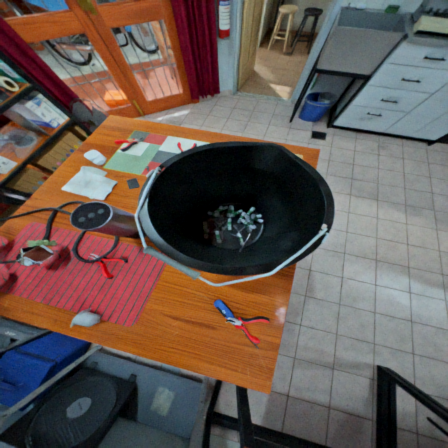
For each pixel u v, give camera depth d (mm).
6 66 965
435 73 1227
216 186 397
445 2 1103
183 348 379
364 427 958
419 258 1337
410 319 1170
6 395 792
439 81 1267
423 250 1363
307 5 2434
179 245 235
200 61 1616
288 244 252
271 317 404
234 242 456
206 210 491
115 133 647
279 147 271
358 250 1361
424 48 1116
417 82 1280
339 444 931
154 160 591
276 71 2370
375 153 1771
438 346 1109
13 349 888
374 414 979
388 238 1402
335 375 1049
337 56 1279
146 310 409
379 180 1635
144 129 656
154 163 586
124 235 388
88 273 441
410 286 1255
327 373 1052
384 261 1327
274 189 351
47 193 540
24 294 421
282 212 361
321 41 1471
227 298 420
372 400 1004
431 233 1420
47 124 1251
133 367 955
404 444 931
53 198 532
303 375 1048
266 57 2517
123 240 478
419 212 1498
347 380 1039
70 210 516
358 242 1388
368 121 1702
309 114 1865
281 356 1086
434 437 942
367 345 1110
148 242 476
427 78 1265
